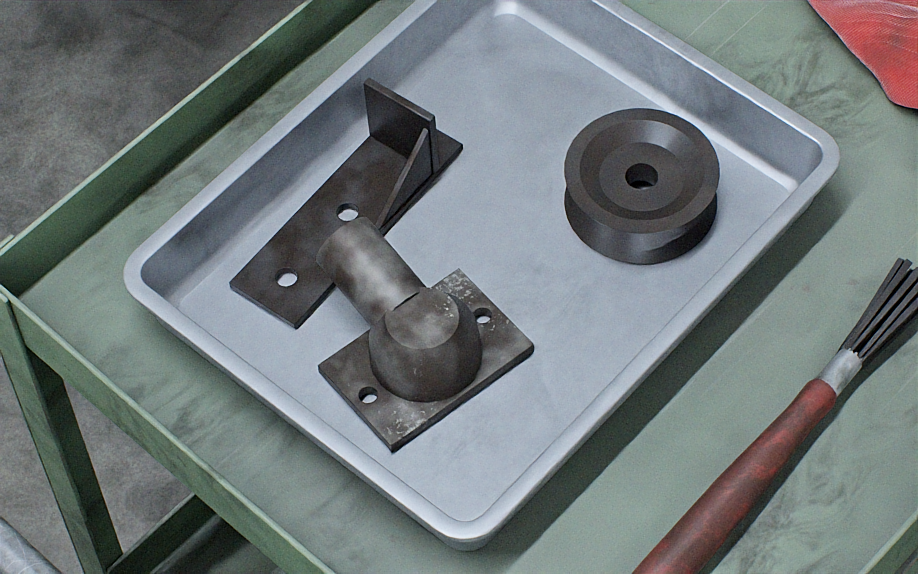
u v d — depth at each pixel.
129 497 2.070
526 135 1.238
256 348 1.172
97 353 1.178
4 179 2.274
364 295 1.139
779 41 1.270
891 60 1.238
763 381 1.151
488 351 1.155
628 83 1.254
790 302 1.176
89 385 1.145
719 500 1.089
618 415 1.144
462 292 1.175
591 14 1.249
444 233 1.206
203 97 1.224
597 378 1.153
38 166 2.281
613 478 1.125
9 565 1.062
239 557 1.499
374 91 1.197
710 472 1.124
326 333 1.175
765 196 1.209
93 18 2.384
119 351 1.179
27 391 1.234
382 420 1.136
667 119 1.205
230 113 1.253
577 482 1.125
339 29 1.287
